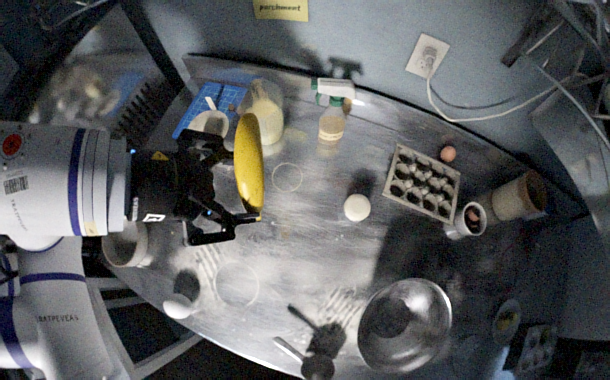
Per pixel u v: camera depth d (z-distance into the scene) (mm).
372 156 598
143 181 164
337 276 497
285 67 611
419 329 422
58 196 98
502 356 374
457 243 512
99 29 342
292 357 431
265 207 554
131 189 156
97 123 475
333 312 469
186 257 510
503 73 328
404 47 411
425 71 438
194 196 217
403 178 565
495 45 287
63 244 145
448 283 478
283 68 617
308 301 478
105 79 445
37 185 82
